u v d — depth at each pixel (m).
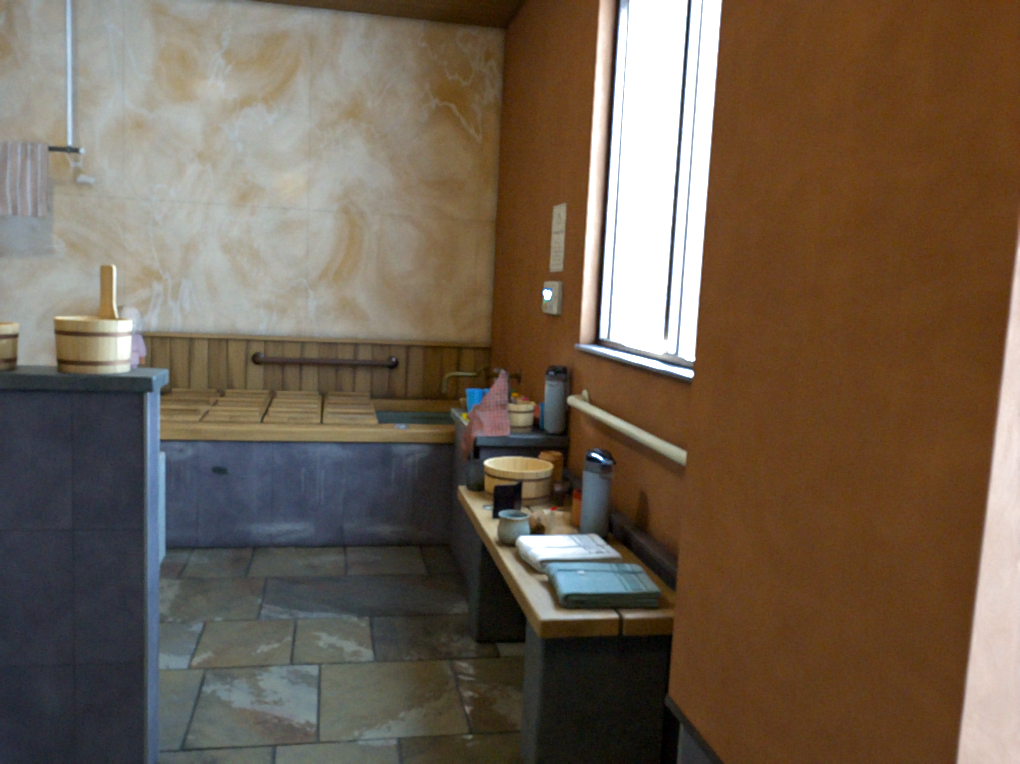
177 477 3.615
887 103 0.944
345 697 2.427
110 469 1.845
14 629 1.848
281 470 3.695
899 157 0.922
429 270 4.705
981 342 0.800
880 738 0.930
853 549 0.985
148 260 4.418
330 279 4.608
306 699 2.403
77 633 1.874
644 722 2.049
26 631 1.853
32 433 1.806
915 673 0.878
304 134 4.489
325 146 4.517
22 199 3.980
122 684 1.907
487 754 2.168
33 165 3.974
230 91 4.393
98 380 1.797
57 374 1.783
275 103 4.443
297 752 2.135
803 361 1.099
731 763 1.264
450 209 4.685
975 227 0.811
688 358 2.328
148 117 4.334
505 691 2.508
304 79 4.456
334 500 3.756
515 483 2.783
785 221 1.150
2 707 1.863
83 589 1.865
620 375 2.667
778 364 1.159
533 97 3.927
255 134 4.443
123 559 1.874
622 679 2.024
